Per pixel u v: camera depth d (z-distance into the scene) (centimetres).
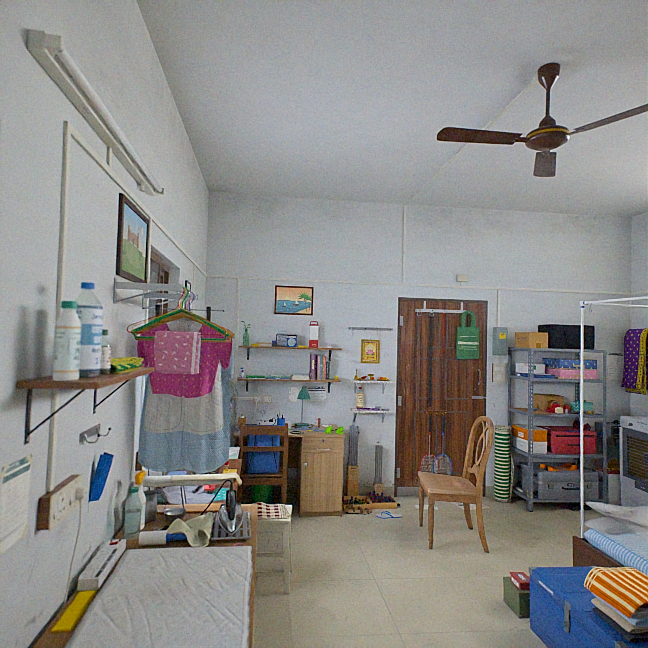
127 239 208.0
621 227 547.3
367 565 352.2
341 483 444.7
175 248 323.0
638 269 536.3
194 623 141.2
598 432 517.7
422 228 519.8
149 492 226.6
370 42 241.4
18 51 118.5
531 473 493.2
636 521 322.8
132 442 231.5
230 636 135.5
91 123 163.5
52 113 136.9
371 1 213.0
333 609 294.5
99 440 184.3
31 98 125.0
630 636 216.8
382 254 513.6
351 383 505.0
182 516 220.5
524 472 506.0
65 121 144.3
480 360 522.7
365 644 262.5
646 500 454.8
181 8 221.5
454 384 518.4
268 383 494.7
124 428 217.1
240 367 491.9
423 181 444.1
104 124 167.2
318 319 503.1
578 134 340.2
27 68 122.8
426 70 264.5
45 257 134.5
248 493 473.5
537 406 514.0
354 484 489.0
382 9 217.8
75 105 151.3
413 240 518.2
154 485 228.5
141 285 197.0
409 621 284.9
